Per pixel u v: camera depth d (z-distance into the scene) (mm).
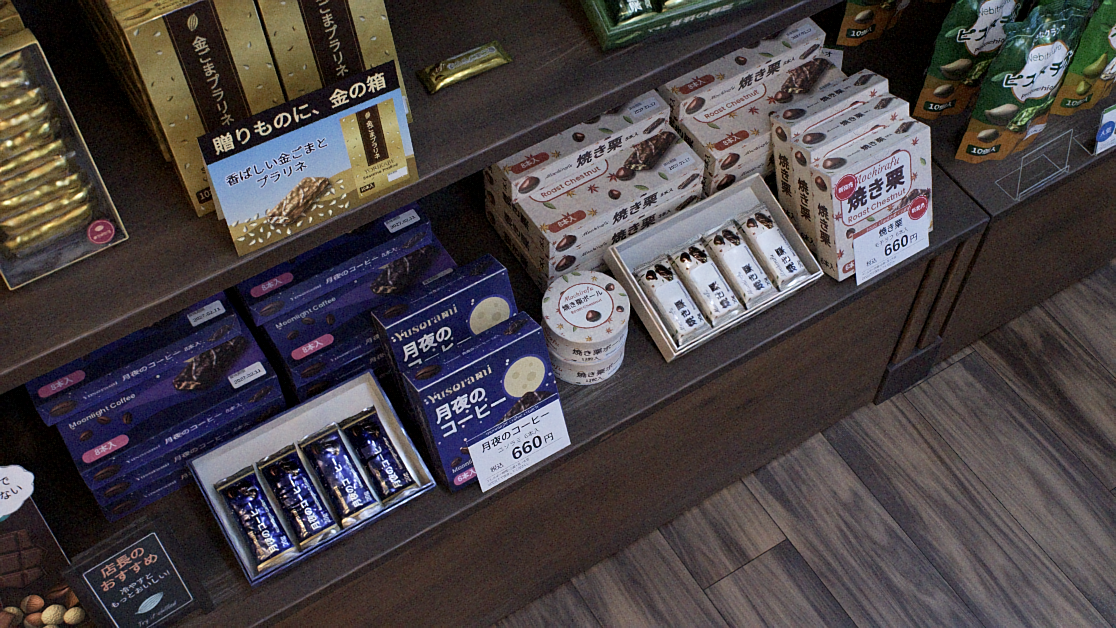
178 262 1089
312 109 1038
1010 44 1593
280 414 1437
